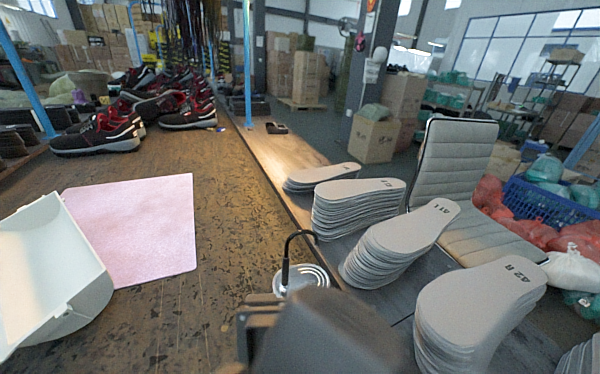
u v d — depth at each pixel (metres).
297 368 0.080
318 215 0.488
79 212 0.495
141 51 5.207
